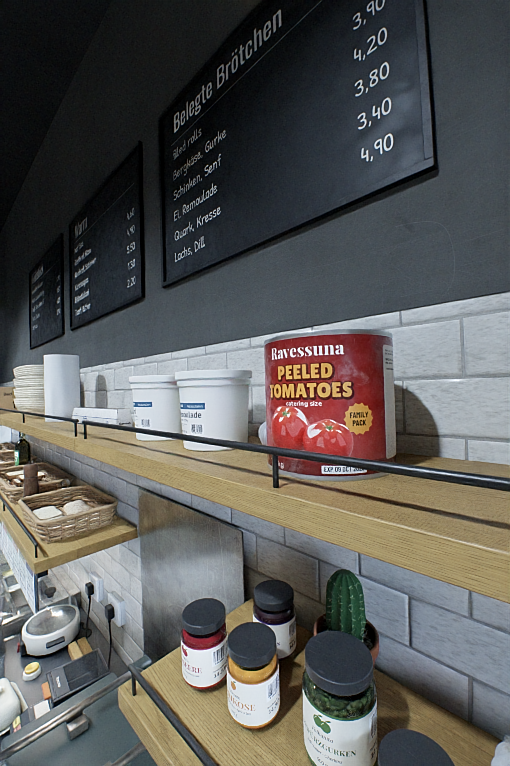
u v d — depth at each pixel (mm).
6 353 2646
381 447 335
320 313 554
